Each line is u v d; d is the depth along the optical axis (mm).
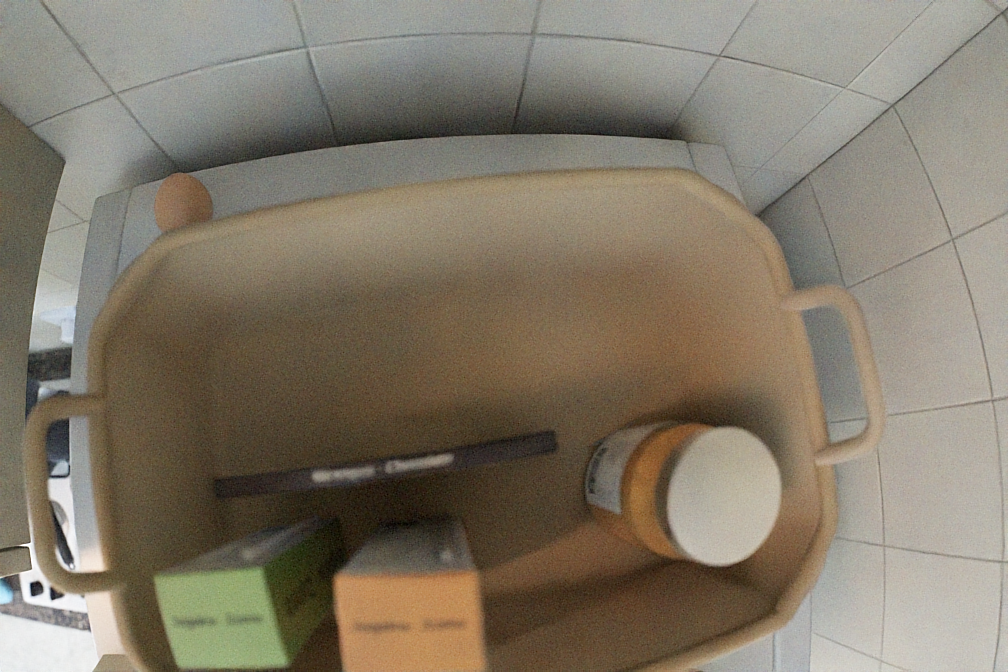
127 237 275
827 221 427
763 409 218
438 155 308
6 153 194
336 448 255
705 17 235
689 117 350
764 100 319
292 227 187
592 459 253
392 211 192
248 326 261
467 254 241
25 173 217
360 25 230
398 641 131
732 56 271
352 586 133
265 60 241
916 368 328
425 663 130
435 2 222
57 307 526
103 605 221
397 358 268
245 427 251
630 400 276
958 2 162
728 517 162
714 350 253
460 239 225
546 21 244
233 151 324
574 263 272
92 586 126
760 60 271
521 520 256
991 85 188
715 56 273
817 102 313
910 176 301
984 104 201
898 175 315
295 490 178
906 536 332
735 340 235
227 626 125
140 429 181
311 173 297
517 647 193
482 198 196
